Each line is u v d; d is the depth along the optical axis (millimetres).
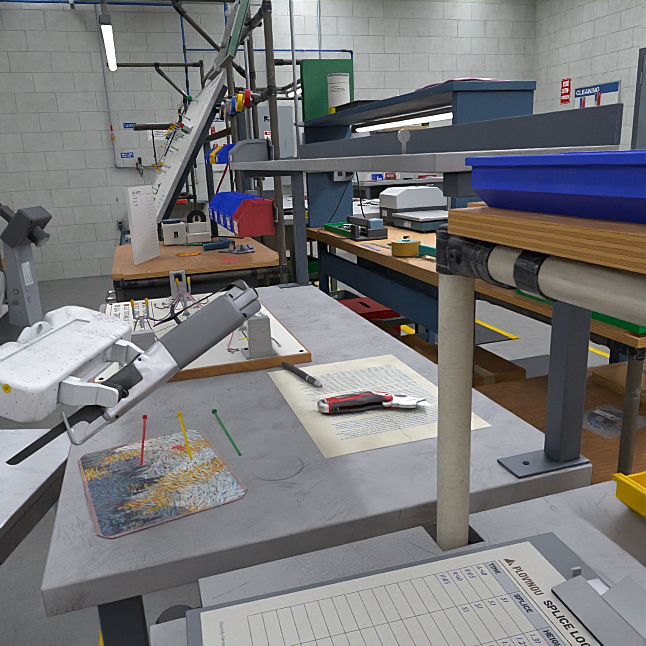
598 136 619
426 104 2056
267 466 727
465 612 436
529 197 375
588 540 516
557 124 675
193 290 2183
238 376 1038
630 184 292
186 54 6714
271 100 2028
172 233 2684
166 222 2690
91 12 6337
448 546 525
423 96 1804
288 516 623
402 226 2973
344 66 3021
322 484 681
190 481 697
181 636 431
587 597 435
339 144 1373
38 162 6528
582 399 682
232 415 878
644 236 268
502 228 372
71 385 526
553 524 540
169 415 889
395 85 7524
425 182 7364
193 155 3000
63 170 6621
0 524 836
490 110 1698
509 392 1822
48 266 6812
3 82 6250
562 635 411
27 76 6302
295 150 7342
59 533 611
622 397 1748
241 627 432
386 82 7480
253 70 2840
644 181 284
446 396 489
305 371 1045
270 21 1966
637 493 517
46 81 6365
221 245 2517
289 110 7060
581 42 7155
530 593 452
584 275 319
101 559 568
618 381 1794
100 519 630
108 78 6536
